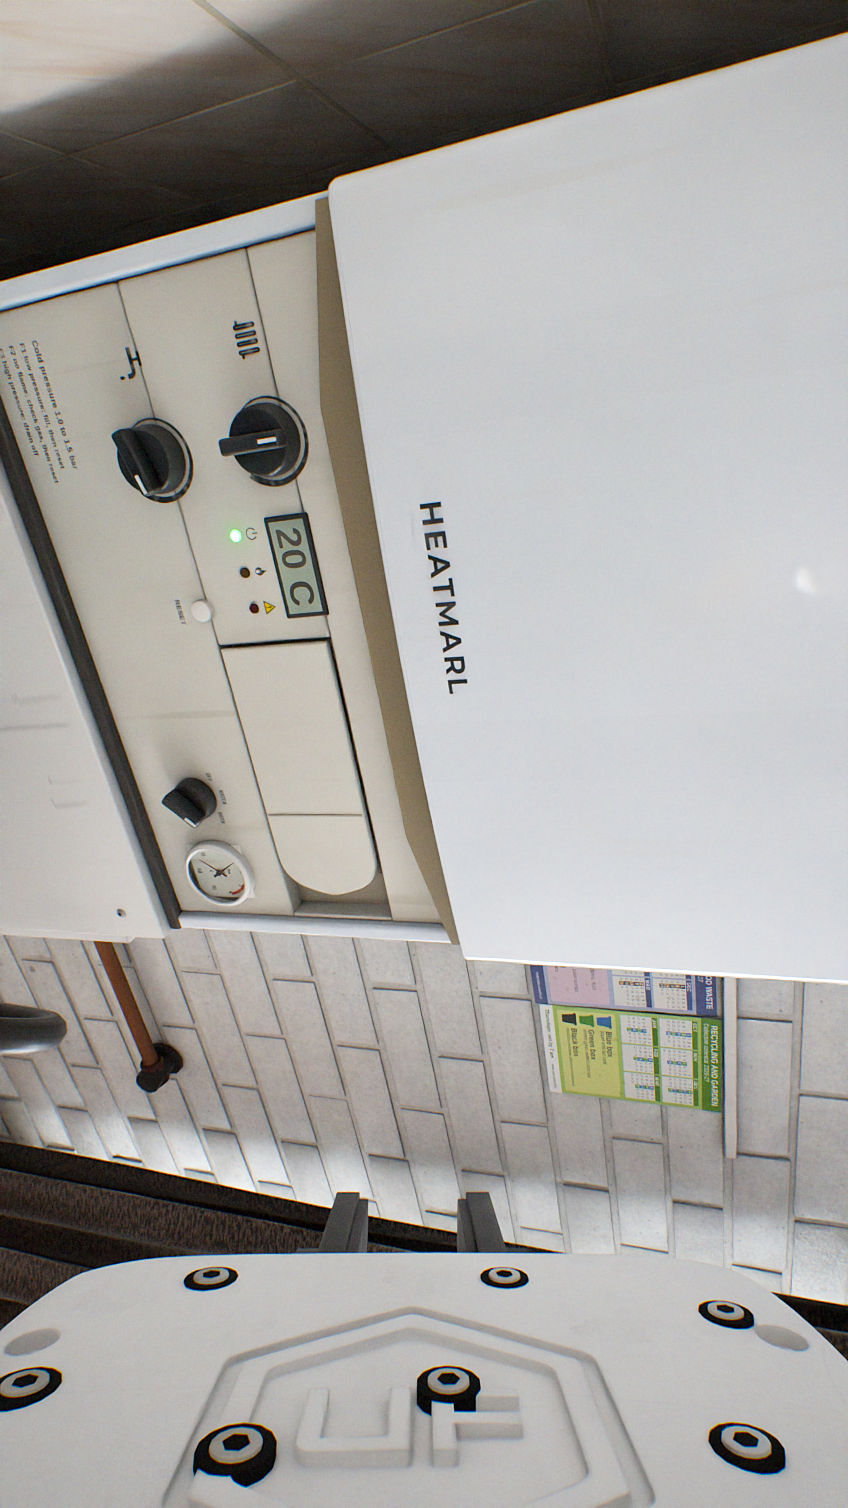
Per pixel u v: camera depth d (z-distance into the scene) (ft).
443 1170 3.729
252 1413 0.225
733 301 1.007
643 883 1.424
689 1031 2.929
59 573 1.619
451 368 1.134
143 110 1.358
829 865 1.303
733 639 1.170
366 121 1.576
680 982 2.843
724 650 1.181
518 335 1.093
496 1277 0.314
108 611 1.638
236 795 1.759
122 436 1.368
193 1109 4.117
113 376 1.410
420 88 1.462
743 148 0.952
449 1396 0.230
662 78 1.615
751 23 1.424
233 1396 0.232
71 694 1.701
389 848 1.703
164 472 1.414
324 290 1.212
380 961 3.248
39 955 3.888
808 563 1.097
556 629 1.240
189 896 1.944
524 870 1.482
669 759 1.286
